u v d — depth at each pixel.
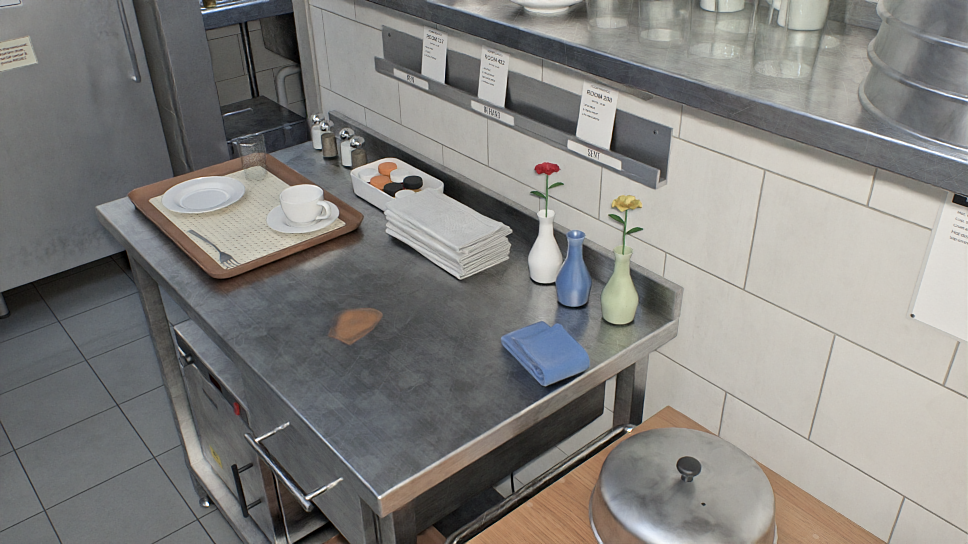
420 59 1.695
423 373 1.262
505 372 1.260
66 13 2.655
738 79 0.822
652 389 1.506
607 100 1.331
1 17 2.543
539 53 0.984
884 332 1.099
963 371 1.033
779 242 1.178
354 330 1.360
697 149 1.233
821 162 1.083
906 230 1.026
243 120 3.647
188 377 1.942
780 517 1.189
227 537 2.133
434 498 1.243
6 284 2.868
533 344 1.260
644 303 1.400
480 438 1.143
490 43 1.515
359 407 1.199
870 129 0.708
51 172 2.818
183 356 1.834
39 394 2.633
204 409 1.931
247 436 1.319
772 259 1.198
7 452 2.414
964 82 0.646
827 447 1.241
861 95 0.764
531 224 1.565
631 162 1.305
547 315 1.386
